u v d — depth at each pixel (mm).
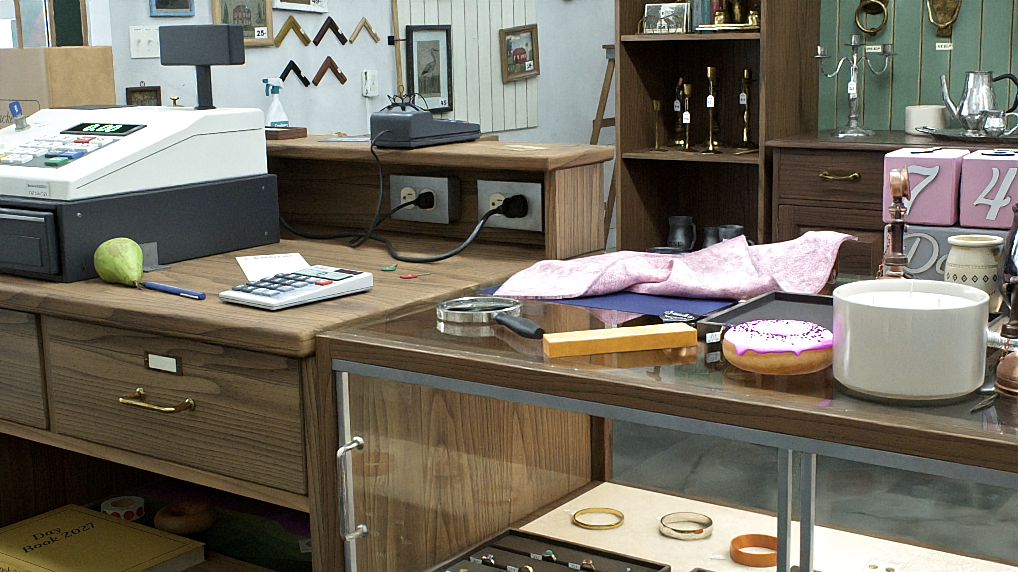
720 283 1593
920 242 1532
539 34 6850
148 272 1802
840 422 1095
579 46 7164
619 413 1224
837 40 4214
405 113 1907
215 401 1550
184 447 1597
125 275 1696
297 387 1466
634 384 1208
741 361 1207
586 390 1239
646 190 4435
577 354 1291
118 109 2055
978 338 1115
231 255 1931
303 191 2225
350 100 5744
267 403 1498
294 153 2043
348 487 1454
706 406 1167
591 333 1309
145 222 1828
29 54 2302
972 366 1115
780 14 3986
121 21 4741
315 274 1637
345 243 2018
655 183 4480
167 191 1854
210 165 1924
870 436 1082
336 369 1428
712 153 4146
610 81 6839
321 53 5574
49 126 2026
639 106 4347
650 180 4450
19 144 1957
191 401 1571
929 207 1520
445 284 1672
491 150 1863
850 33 4183
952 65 4015
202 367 1554
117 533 2145
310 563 2079
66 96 2309
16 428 1814
